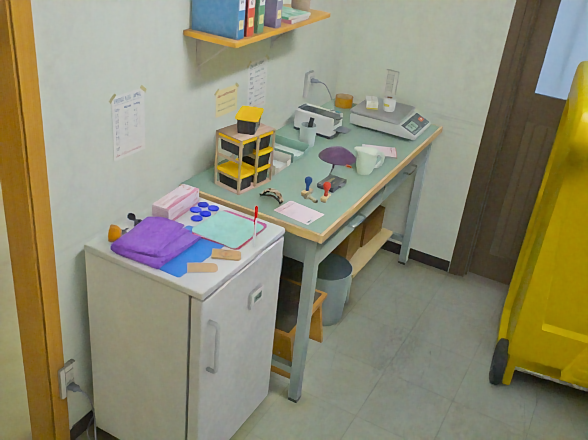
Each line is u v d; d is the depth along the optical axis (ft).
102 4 6.086
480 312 10.836
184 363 6.632
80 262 6.915
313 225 7.460
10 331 9.306
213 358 6.733
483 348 10.025
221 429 7.491
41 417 7.367
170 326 6.518
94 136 6.519
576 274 8.135
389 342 9.918
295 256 7.735
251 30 7.271
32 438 7.641
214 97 8.201
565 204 7.734
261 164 8.081
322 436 8.189
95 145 6.571
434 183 11.311
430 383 9.225
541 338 8.614
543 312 8.441
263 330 7.699
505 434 8.539
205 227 7.118
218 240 6.916
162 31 6.945
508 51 9.884
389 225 12.053
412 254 12.025
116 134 6.783
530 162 10.628
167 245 6.647
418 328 10.291
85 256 6.733
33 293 6.530
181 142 7.867
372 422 8.476
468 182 11.012
